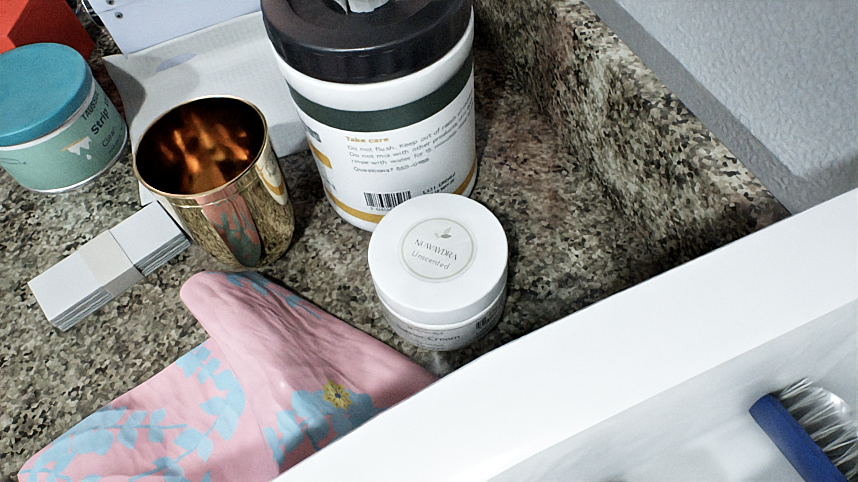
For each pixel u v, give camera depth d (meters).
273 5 0.311
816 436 0.173
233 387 0.367
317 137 0.357
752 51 0.352
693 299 0.131
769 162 0.373
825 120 0.323
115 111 0.488
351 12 0.321
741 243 0.139
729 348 0.125
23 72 0.450
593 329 0.130
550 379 0.125
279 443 0.308
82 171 0.465
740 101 0.377
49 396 0.380
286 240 0.405
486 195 0.435
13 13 0.477
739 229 0.300
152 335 0.397
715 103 0.398
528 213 0.423
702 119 0.417
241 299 0.348
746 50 0.356
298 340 0.346
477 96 0.490
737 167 0.306
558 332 0.131
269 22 0.304
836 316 0.133
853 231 0.137
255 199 0.352
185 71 0.530
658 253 0.384
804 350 0.150
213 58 0.533
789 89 0.338
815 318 0.128
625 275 0.390
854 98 0.302
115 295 0.414
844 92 0.306
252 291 0.362
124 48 0.495
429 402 0.130
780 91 0.344
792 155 0.354
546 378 0.126
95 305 0.409
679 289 0.133
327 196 0.431
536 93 0.464
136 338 0.396
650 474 0.178
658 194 0.357
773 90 0.349
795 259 0.134
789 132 0.349
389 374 0.352
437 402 0.130
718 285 0.133
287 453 0.305
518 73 0.482
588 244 0.405
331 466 0.133
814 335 0.139
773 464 0.176
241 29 0.524
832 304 0.129
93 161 0.466
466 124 0.371
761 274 0.133
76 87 0.434
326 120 0.334
